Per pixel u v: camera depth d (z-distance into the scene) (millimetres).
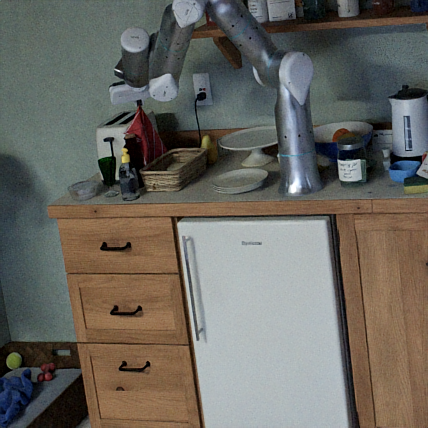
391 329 3559
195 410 3834
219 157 4100
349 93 4018
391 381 3604
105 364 3905
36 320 4650
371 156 3887
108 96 4298
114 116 4050
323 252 3520
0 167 4516
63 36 4290
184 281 3746
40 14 4295
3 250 4612
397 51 3929
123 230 3741
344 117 4045
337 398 3633
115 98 3783
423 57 3908
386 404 3630
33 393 4277
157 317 3797
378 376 3613
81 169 4411
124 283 3791
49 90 4366
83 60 4291
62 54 4310
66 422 4178
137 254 3748
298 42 4026
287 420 3707
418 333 3536
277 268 3580
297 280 3570
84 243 3797
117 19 4208
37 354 4633
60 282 4570
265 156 3972
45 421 4041
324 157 3846
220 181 3727
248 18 3437
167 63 3492
